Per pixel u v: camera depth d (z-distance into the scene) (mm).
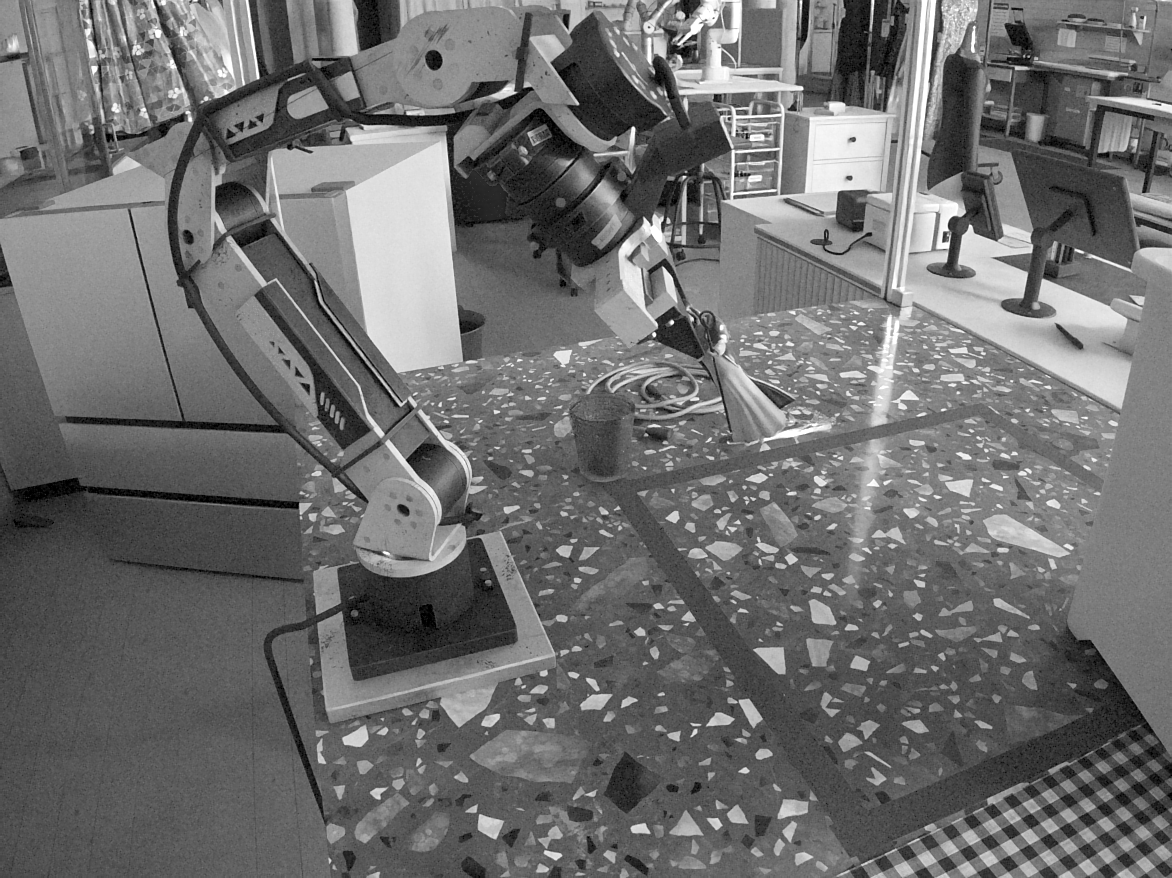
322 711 642
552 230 498
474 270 4498
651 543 833
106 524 2125
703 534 844
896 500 886
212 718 1703
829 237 2180
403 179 1955
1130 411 586
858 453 978
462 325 3287
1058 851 499
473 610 702
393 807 561
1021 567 773
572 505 899
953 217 1851
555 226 495
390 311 1928
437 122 510
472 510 688
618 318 463
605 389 1155
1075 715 604
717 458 978
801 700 640
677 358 1243
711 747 603
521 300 4026
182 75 3923
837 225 2294
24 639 1917
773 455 980
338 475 630
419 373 1225
